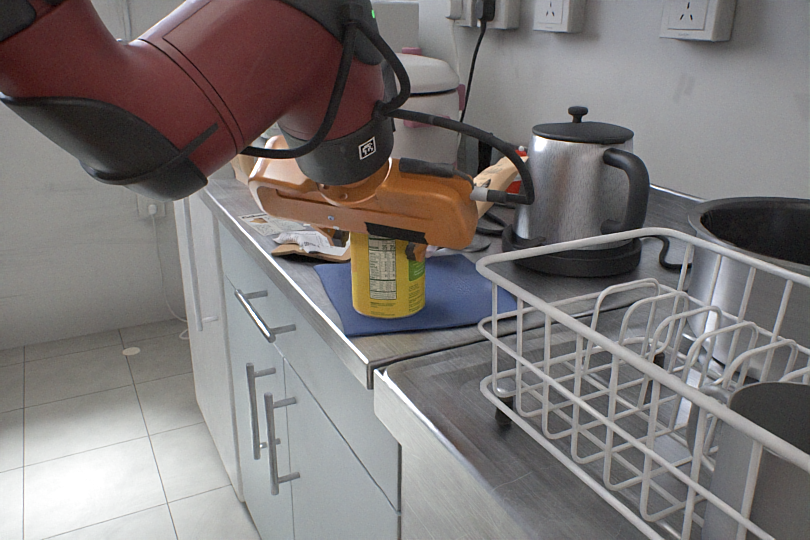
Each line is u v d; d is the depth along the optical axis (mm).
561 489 459
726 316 540
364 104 467
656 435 475
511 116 1273
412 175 542
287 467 1073
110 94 339
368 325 668
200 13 380
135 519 1552
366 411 716
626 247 821
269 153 460
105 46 337
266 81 391
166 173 377
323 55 412
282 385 1018
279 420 1071
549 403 516
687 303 531
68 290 2334
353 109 463
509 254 519
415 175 541
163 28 379
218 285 1357
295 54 397
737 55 843
